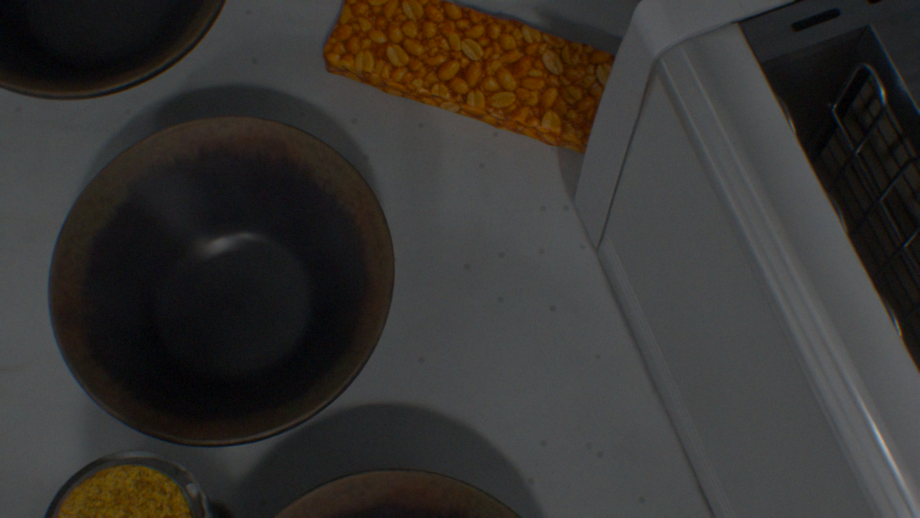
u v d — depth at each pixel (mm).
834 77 406
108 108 567
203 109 567
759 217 355
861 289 347
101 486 425
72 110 566
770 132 362
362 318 486
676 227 410
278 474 513
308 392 477
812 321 345
